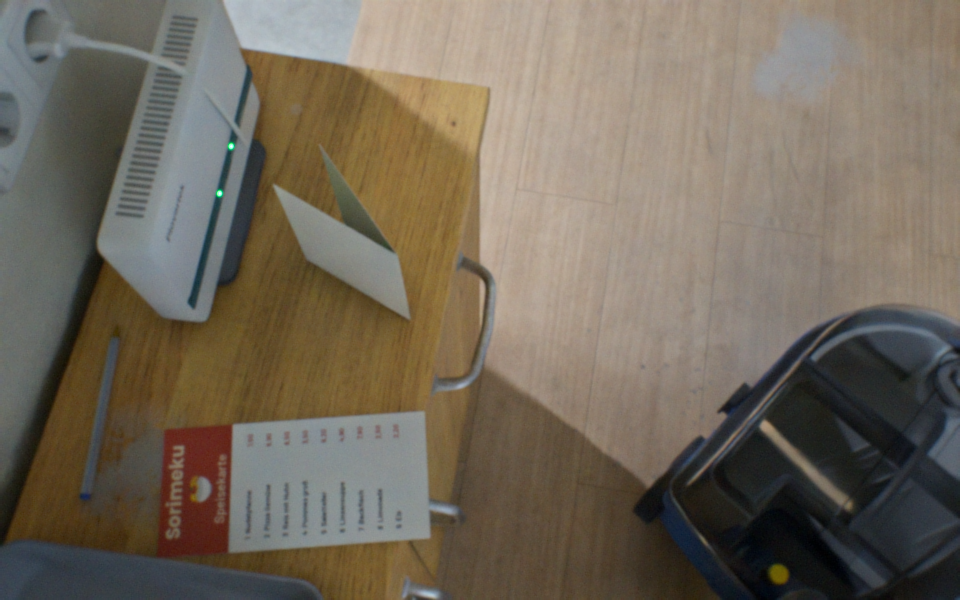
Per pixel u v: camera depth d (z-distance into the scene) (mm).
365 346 783
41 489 741
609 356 1655
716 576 1383
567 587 1515
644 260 1722
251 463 747
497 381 1639
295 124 860
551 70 1870
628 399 1627
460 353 1167
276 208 830
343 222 825
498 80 1862
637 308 1688
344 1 1931
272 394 768
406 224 824
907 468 1164
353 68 882
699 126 1823
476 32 1903
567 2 1929
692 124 1825
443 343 914
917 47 1887
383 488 739
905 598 838
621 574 1522
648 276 1710
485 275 905
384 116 863
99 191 827
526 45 1892
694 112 1835
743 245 1732
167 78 690
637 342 1664
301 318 792
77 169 783
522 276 1711
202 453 750
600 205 1762
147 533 729
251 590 707
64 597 709
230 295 800
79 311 827
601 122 1827
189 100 686
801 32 1900
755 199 1766
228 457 748
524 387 1635
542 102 1844
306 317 793
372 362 778
